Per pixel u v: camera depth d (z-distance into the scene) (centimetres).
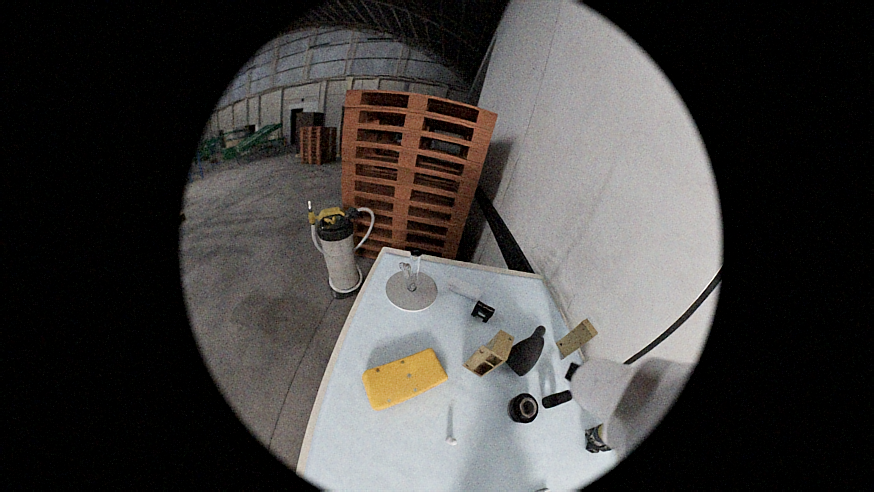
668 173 17.1
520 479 10.3
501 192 126.8
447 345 31.3
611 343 27.1
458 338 33.2
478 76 513.8
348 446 11.6
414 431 16.5
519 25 101.0
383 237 156.2
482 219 166.8
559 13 36.2
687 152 11.2
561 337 37.3
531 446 15.3
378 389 18.8
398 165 118.9
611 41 18.6
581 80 40.3
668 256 17.8
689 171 11.8
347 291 123.1
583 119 44.1
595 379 7.8
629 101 23.0
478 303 36.7
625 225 30.2
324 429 12.2
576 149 49.7
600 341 30.5
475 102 901.2
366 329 29.3
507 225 107.2
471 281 49.5
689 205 12.9
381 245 167.8
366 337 27.9
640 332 20.6
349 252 112.4
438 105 108.2
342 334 26.6
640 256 25.0
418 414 19.0
